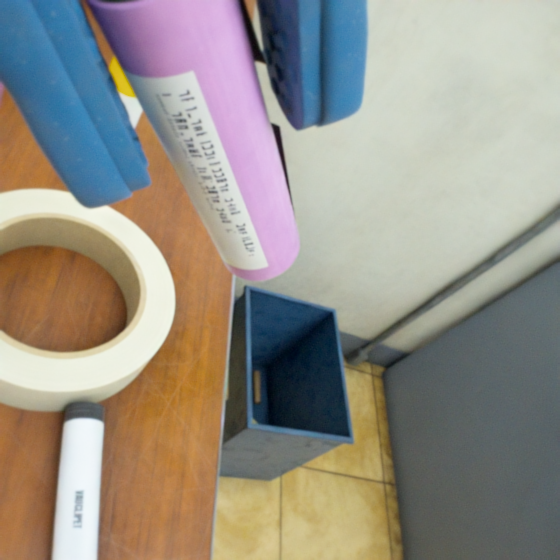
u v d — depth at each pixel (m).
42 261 0.273
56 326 0.258
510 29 0.712
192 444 0.262
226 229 0.094
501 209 1.003
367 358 1.489
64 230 0.272
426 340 1.410
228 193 0.085
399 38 0.731
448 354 1.297
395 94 0.805
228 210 0.089
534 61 0.750
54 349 0.252
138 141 0.075
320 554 1.125
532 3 0.681
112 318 0.276
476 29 0.715
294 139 0.876
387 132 0.862
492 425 1.115
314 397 1.077
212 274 0.327
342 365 1.023
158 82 0.066
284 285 1.215
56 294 0.267
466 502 1.112
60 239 0.278
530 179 0.939
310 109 0.076
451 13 0.698
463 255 1.117
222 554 1.022
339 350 1.040
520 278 1.179
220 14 0.061
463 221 1.032
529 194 0.969
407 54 0.750
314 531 1.147
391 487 1.316
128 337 0.247
